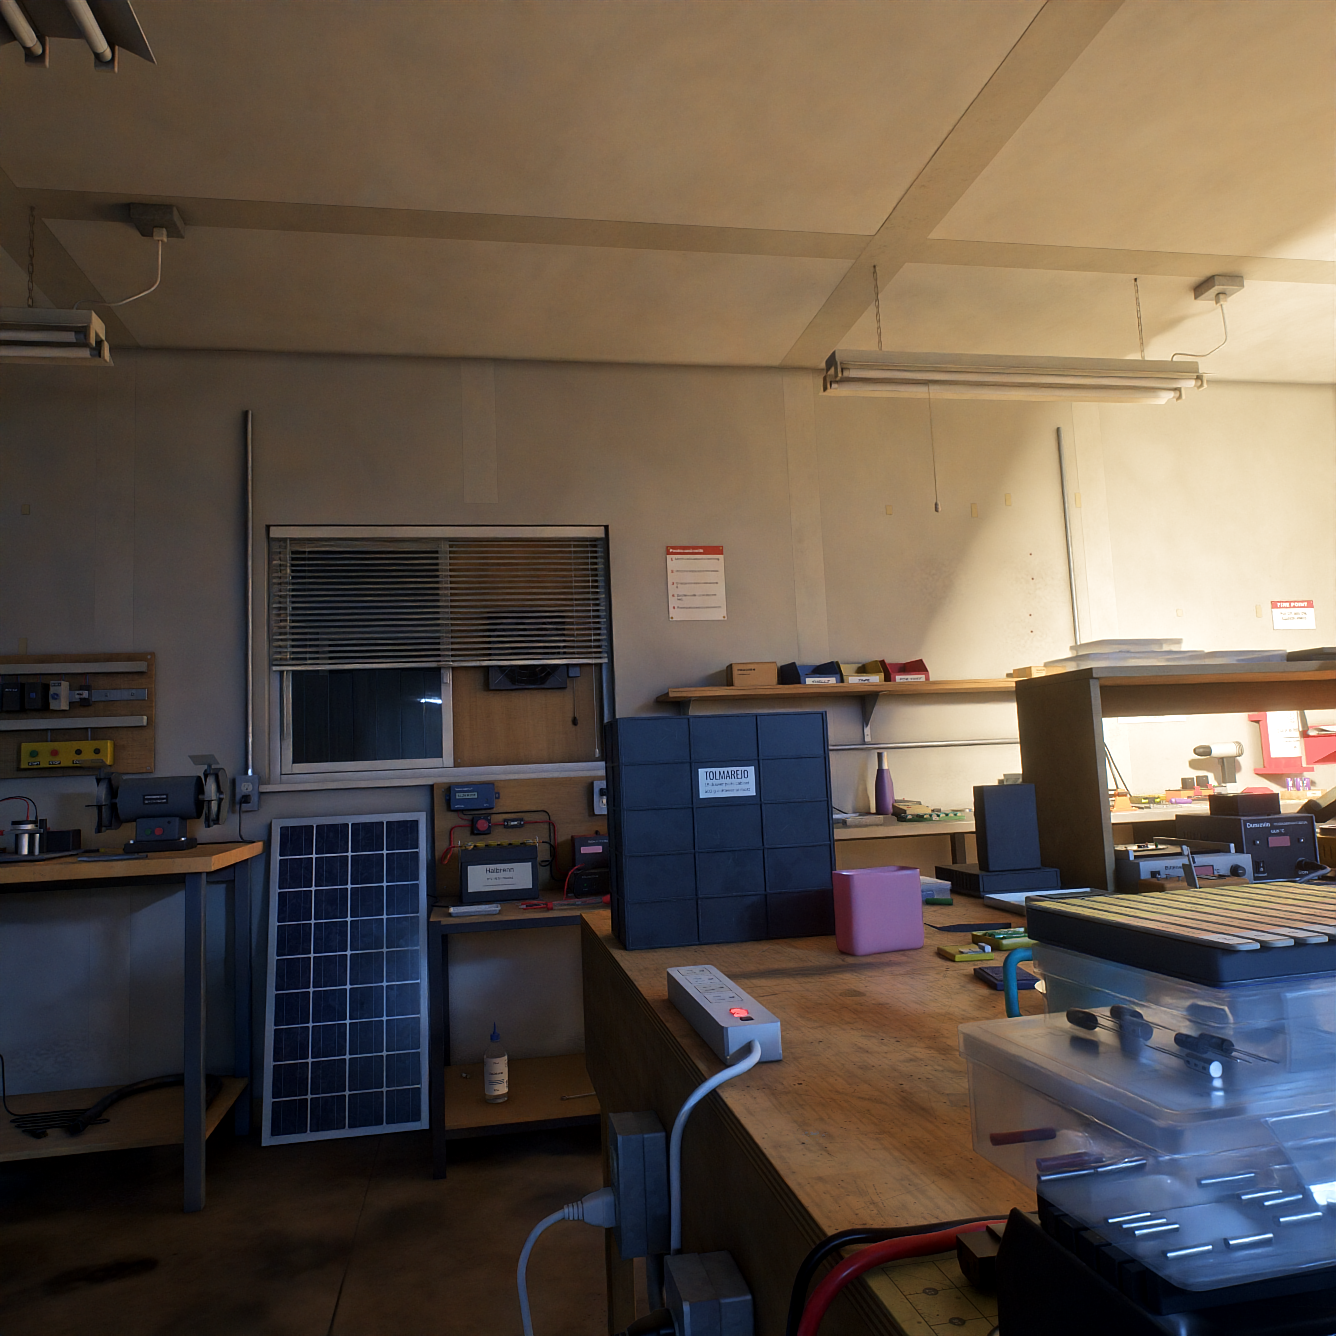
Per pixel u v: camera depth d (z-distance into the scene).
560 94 2.264
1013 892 1.698
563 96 2.271
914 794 3.795
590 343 3.589
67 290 3.047
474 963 3.447
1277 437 4.253
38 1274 2.325
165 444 3.451
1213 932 0.323
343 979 3.251
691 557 3.737
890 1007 0.983
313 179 2.543
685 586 3.721
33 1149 2.634
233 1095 3.020
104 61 1.575
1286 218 2.938
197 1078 2.666
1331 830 1.872
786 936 1.392
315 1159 2.961
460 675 3.642
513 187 2.615
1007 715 3.897
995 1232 0.464
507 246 2.906
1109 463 4.096
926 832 3.030
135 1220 2.595
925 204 2.778
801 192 2.695
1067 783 1.768
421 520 3.578
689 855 1.383
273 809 3.386
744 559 3.776
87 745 3.247
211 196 2.597
